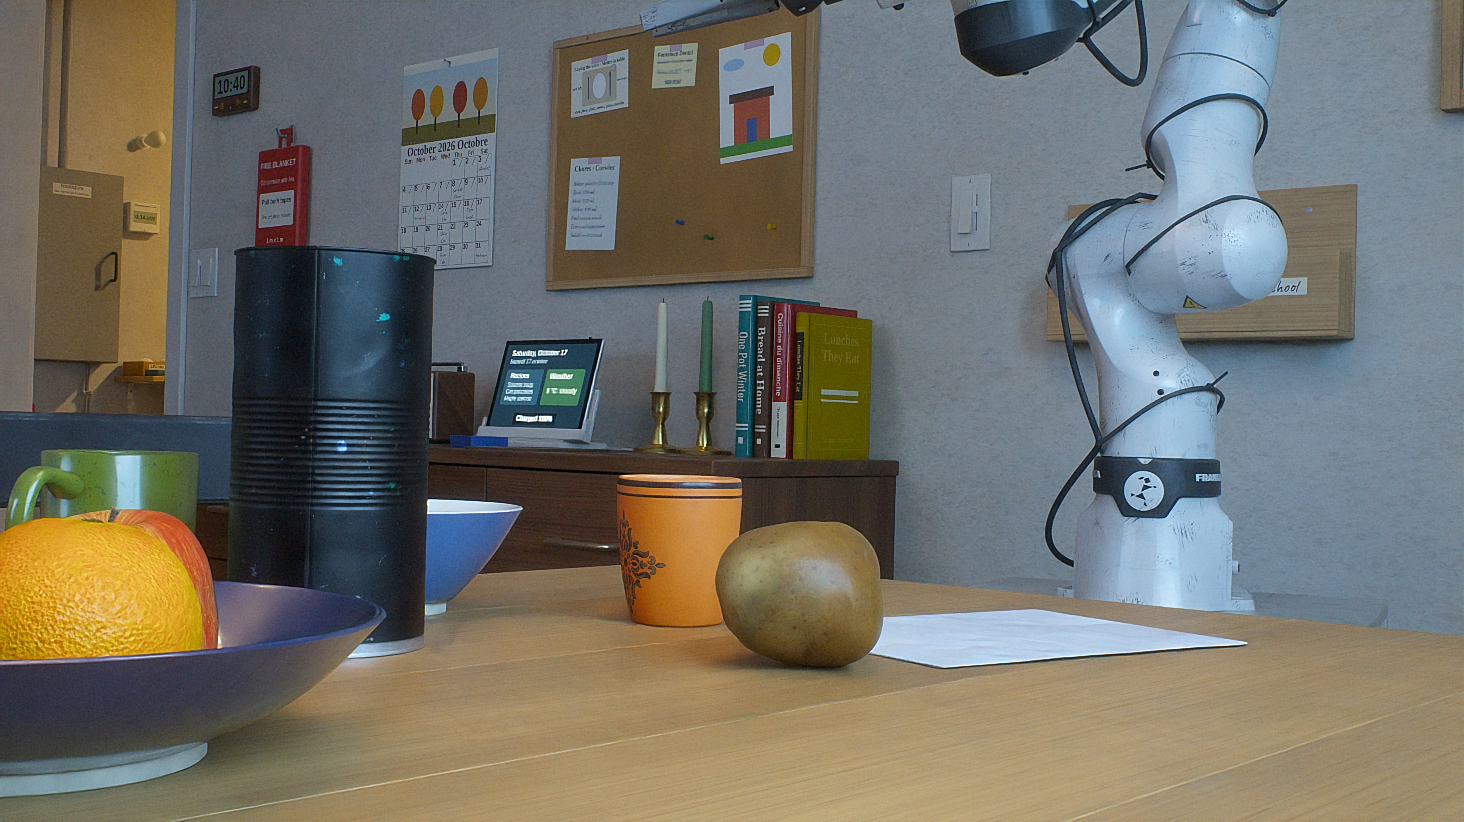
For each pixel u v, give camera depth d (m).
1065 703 0.720
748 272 2.769
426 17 3.391
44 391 5.321
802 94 2.708
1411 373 2.061
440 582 0.965
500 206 3.221
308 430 0.794
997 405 2.462
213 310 3.899
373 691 0.705
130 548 0.499
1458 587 2.017
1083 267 1.591
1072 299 1.613
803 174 2.696
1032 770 0.575
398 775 0.541
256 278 0.805
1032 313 2.426
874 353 2.615
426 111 3.374
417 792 0.517
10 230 4.726
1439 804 0.535
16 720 0.455
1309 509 2.144
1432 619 2.037
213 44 3.931
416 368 0.826
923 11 2.568
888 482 2.557
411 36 3.422
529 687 0.727
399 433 0.816
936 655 0.855
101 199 5.347
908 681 0.773
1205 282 1.490
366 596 0.803
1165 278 1.518
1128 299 1.567
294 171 3.630
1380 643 0.960
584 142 3.049
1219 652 0.904
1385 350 2.083
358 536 0.801
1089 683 0.780
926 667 0.820
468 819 0.484
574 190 3.062
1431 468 2.042
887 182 2.606
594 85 3.034
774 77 2.747
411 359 0.822
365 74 3.524
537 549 2.473
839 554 0.784
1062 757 0.600
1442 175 2.042
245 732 0.606
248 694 0.500
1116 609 1.114
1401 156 2.076
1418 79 2.064
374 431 0.805
